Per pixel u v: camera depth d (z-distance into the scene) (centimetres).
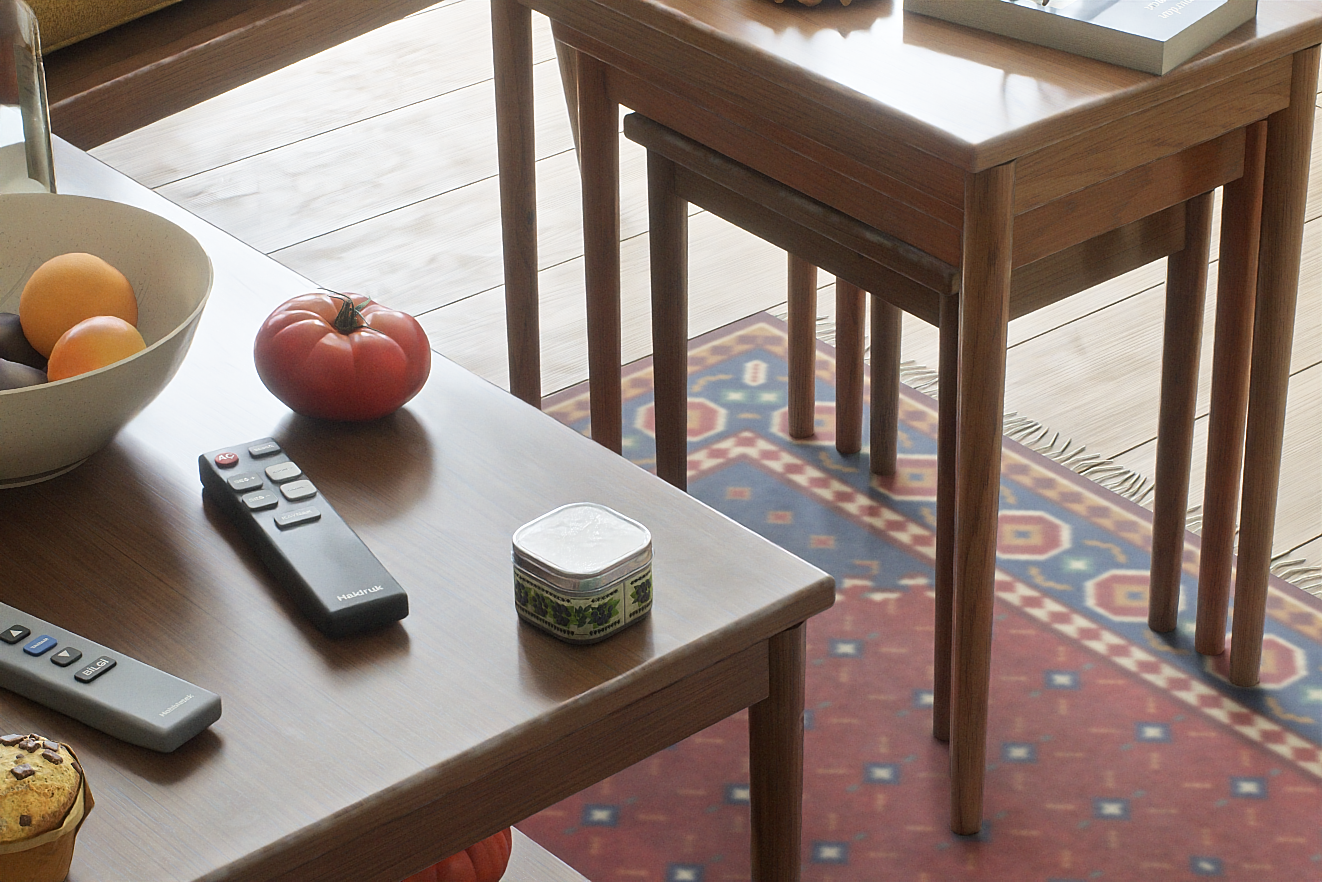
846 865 224.5
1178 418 240.2
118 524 180.4
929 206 212.0
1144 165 218.8
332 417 188.0
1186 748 236.0
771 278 303.2
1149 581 248.7
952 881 222.8
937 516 229.1
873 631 249.9
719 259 306.8
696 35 218.4
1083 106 205.6
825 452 273.7
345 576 171.7
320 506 178.0
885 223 219.9
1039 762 234.7
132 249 193.2
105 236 194.0
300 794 158.3
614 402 253.2
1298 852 225.0
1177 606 249.0
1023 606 252.7
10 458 178.5
